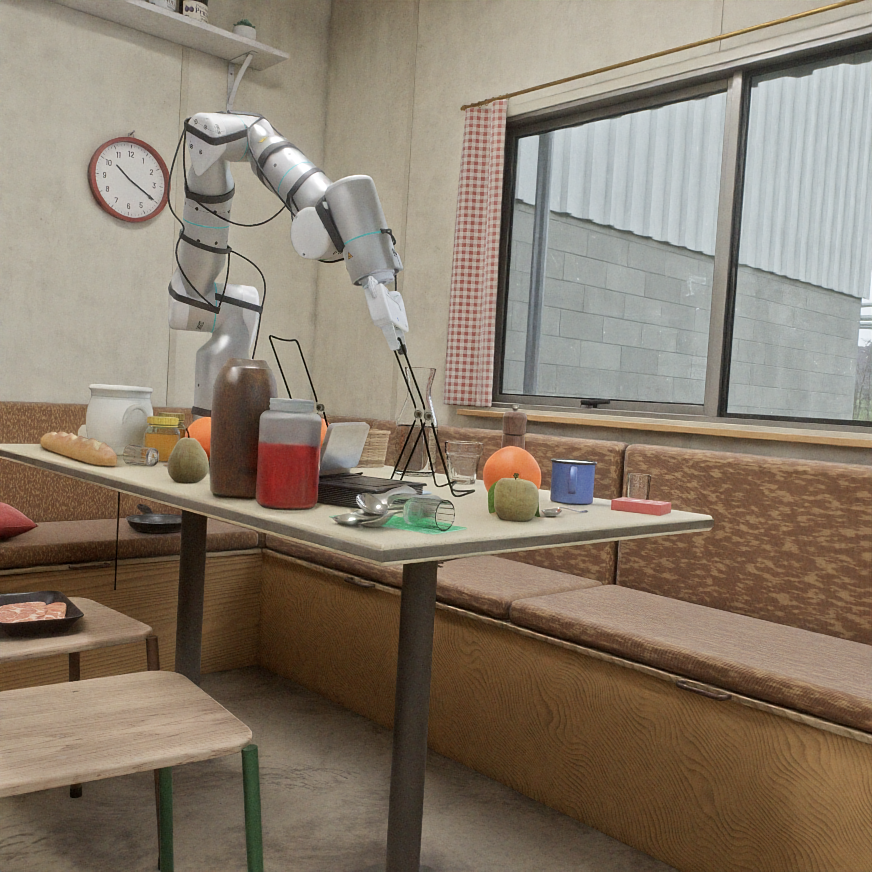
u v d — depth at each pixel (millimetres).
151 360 3197
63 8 2905
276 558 2919
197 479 1662
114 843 1794
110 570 2630
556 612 2071
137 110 3094
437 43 3132
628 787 1913
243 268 3417
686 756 1812
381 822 1949
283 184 1887
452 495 1721
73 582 2559
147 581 2711
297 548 2819
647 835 1877
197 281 2058
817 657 1808
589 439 2558
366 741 2394
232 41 3117
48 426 2888
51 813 1901
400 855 1644
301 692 2748
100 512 3025
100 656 2629
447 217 3085
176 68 3178
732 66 2308
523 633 2123
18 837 1795
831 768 1599
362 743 2379
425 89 3176
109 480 1717
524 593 2252
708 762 1776
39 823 1856
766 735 1689
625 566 2429
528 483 1401
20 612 1666
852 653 1856
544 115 2791
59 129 2925
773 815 1677
